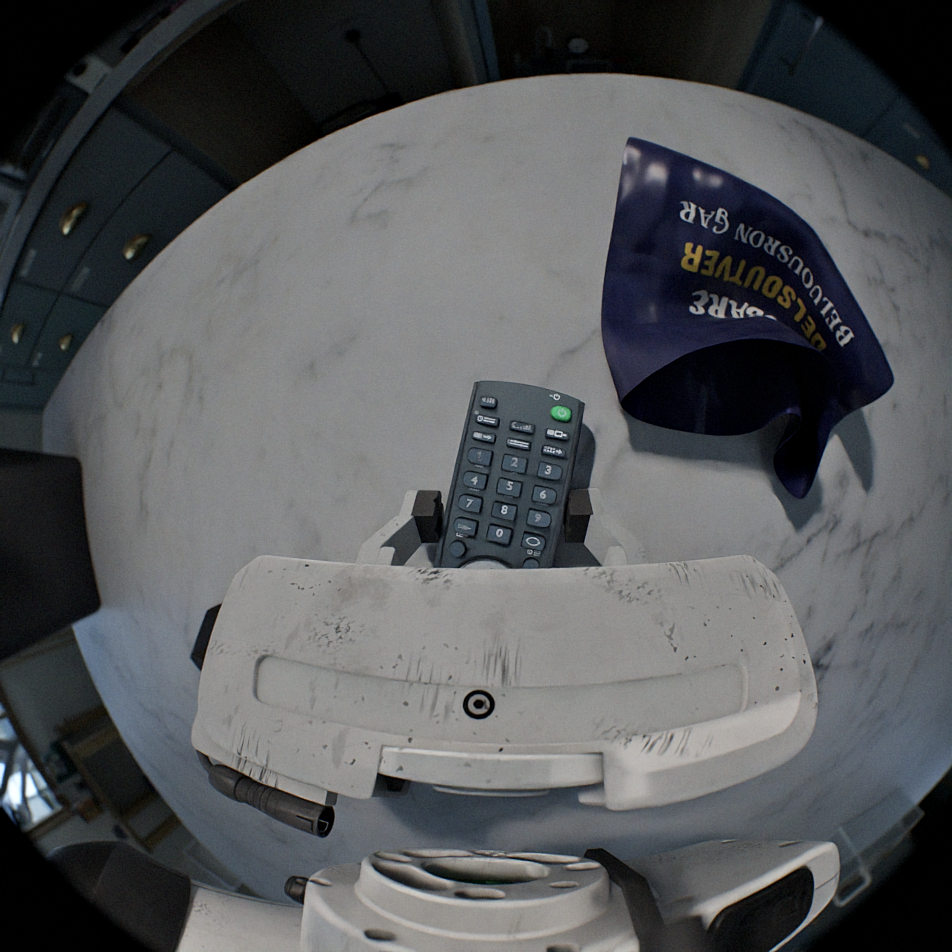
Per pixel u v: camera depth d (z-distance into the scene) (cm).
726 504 14.5
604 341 14.5
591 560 15.7
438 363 16.5
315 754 6.3
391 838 19.1
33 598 14.2
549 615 9.2
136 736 27.8
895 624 11.6
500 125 15.2
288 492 18.2
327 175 17.2
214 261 19.1
